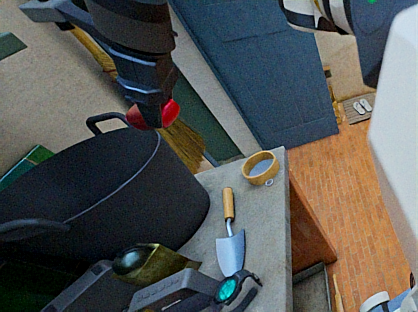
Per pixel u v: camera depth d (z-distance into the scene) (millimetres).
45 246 360
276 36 1488
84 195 501
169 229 494
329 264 1393
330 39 2121
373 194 1732
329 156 2028
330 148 2099
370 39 187
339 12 261
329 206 1674
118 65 312
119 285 425
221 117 1734
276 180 665
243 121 1828
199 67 1474
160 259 422
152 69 331
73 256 401
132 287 446
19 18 515
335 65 2304
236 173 690
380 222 1571
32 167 466
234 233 556
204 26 1298
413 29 99
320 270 1325
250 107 1706
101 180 524
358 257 1415
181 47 1371
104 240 406
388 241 1477
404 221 104
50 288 445
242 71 1530
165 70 363
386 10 169
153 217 457
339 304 1184
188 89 1591
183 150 881
